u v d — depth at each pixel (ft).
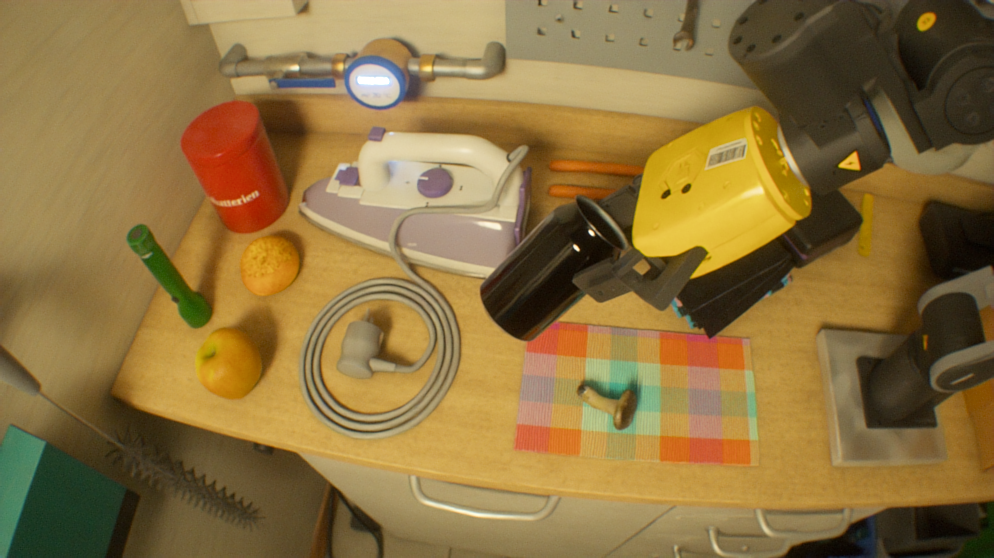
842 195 1.979
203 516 2.435
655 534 2.483
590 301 1.932
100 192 1.653
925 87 0.691
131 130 1.765
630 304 1.918
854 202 2.164
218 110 1.965
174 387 1.784
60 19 1.298
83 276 1.612
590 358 1.796
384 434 1.662
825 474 1.513
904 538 2.872
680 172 1.141
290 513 3.510
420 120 2.369
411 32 2.064
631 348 1.809
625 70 2.053
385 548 4.065
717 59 1.855
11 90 1.178
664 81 2.057
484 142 1.726
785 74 0.769
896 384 1.427
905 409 1.445
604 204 1.452
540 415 1.692
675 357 1.781
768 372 1.737
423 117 2.352
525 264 1.400
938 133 0.714
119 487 1.619
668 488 1.544
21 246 1.316
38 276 1.399
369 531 3.975
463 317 1.916
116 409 1.816
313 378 1.800
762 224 0.978
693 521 2.160
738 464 1.557
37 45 1.235
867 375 1.617
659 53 1.892
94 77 1.517
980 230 1.817
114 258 1.770
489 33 2.021
